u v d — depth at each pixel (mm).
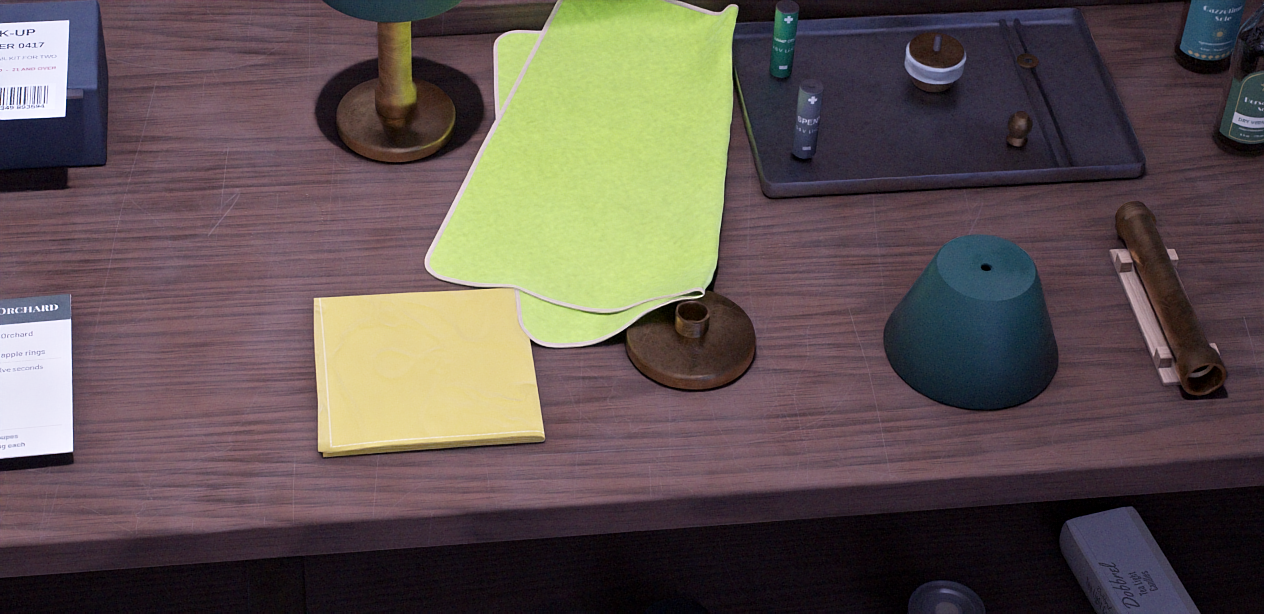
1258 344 1790
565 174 1887
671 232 1843
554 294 1789
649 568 2478
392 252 1818
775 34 1958
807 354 1761
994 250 1732
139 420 1684
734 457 1685
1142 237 1827
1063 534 2504
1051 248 1855
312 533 1633
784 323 1783
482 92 1958
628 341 1743
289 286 1786
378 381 1709
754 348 1749
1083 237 1866
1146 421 1728
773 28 1960
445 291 1780
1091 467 1696
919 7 2055
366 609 2423
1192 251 1860
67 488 1636
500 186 1873
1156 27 2062
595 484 1661
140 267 1794
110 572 2442
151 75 1954
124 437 1672
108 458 1657
